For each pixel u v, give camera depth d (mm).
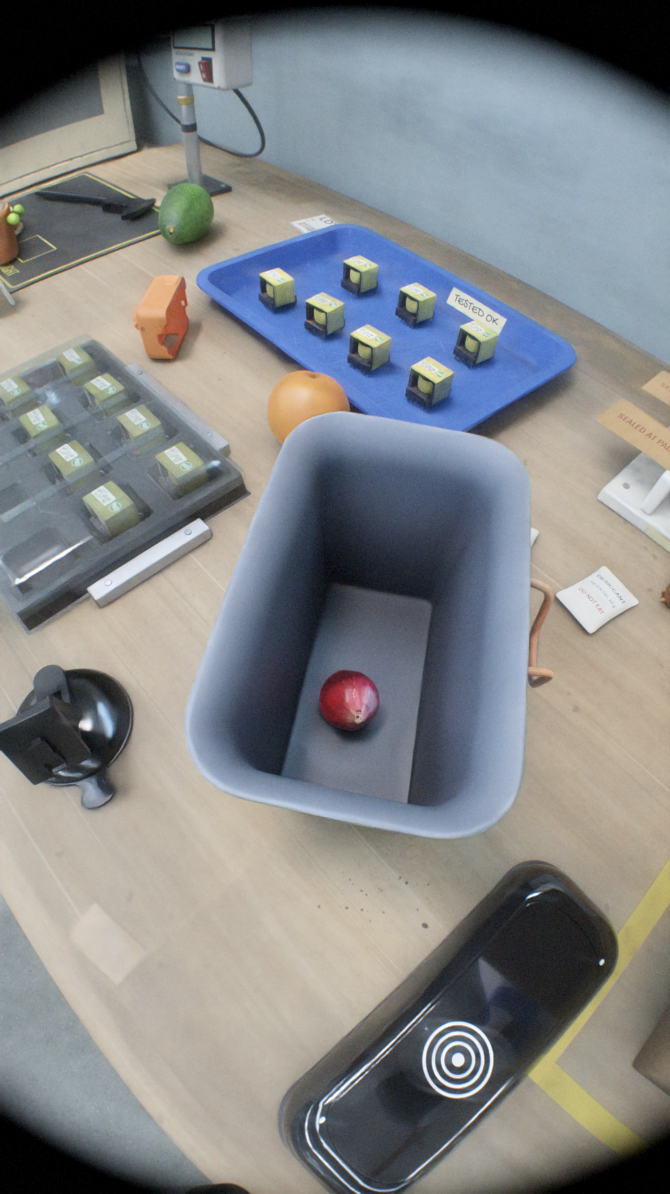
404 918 292
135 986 266
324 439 294
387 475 308
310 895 295
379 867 305
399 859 308
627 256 558
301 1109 226
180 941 279
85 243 657
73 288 600
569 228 586
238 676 224
